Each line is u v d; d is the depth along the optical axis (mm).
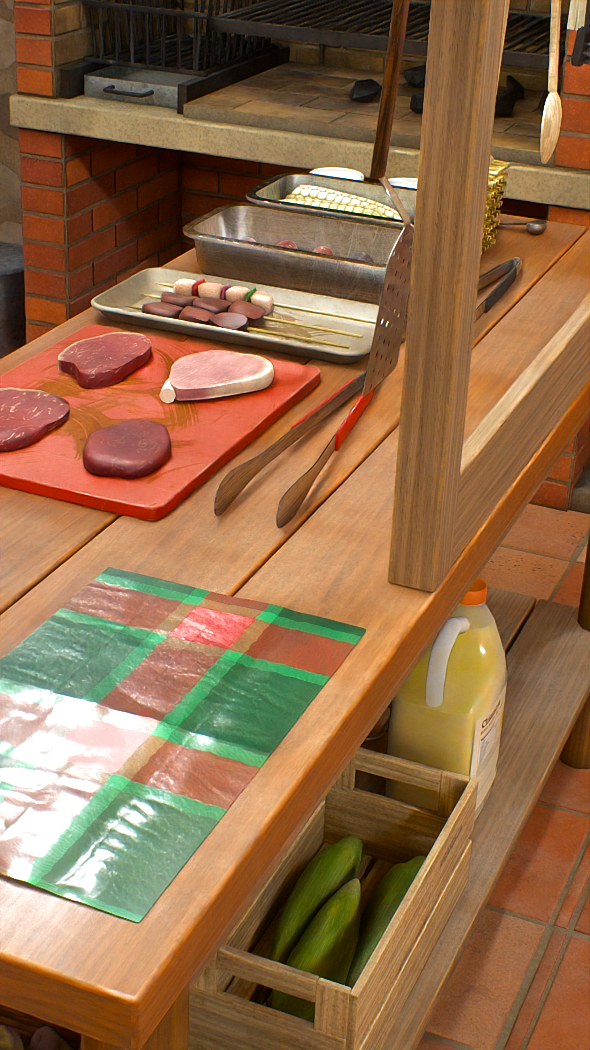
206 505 1472
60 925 954
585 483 3515
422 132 1176
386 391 1741
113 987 909
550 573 3239
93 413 1620
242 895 1033
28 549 1381
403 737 2003
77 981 914
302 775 1102
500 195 1661
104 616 1281
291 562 1378
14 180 4570
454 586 1395
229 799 1071
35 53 3560
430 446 1279
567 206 3195
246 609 1298
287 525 1441
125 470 1476
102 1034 922
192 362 1713
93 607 1294
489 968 2197
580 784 2591
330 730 1150
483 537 1459
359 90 3522
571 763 2629
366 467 1561
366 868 1964
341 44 3354
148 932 952
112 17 3742
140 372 1726
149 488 1468
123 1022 911
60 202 3693
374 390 1738
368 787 2126
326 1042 1595
